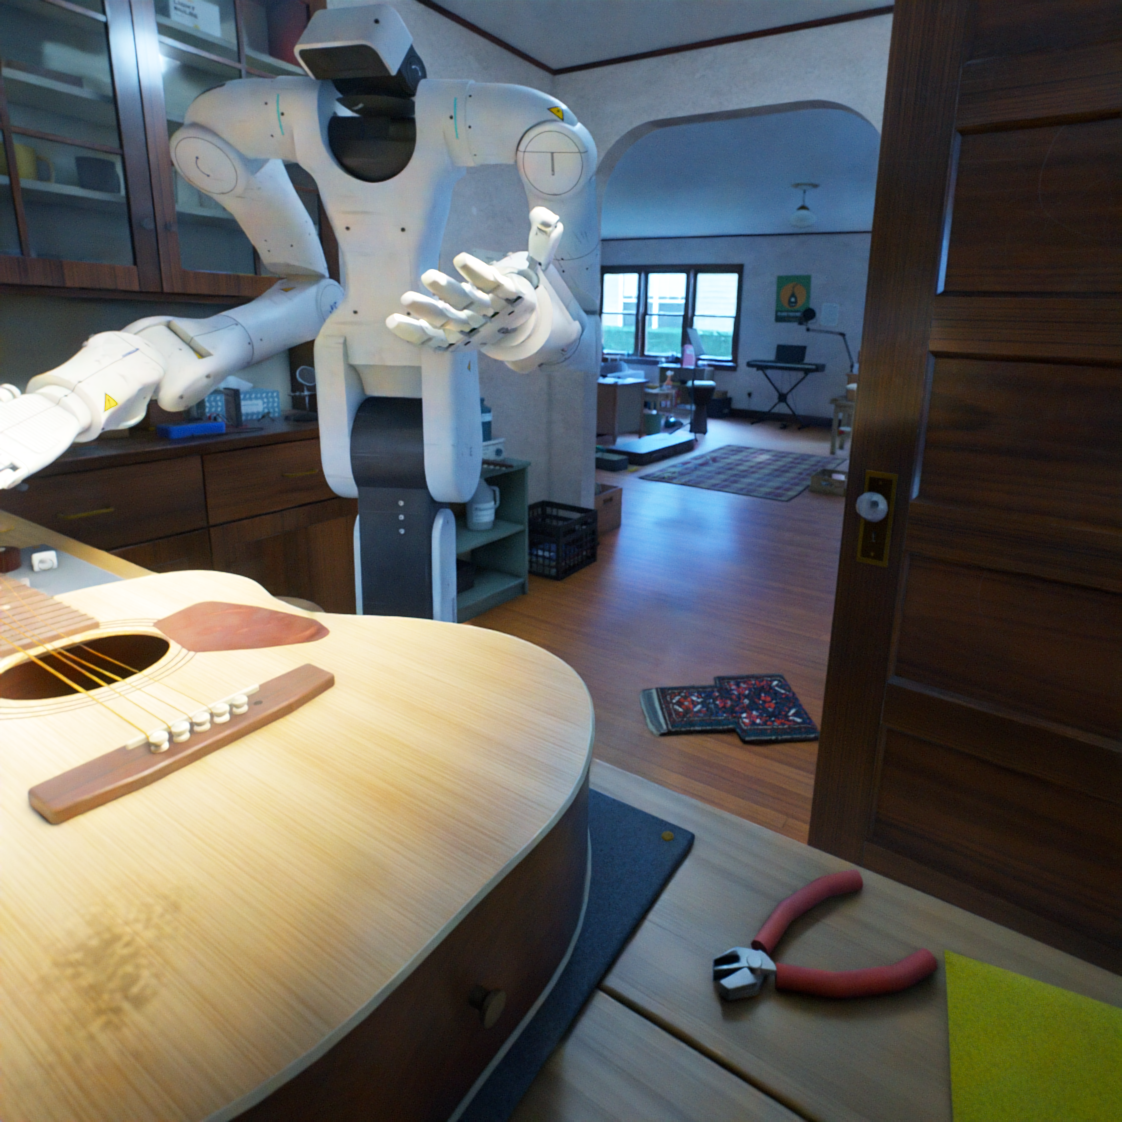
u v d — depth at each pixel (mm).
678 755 1968
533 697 438
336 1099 235
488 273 413
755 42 2799
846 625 1299
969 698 1203
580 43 2965
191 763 359
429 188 858
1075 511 1071
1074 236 1015
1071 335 1027
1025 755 1156
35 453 657
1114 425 1025
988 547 1138
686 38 2874
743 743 2036
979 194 1075
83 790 326
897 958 384
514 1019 326
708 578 3370
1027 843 1189
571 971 362
